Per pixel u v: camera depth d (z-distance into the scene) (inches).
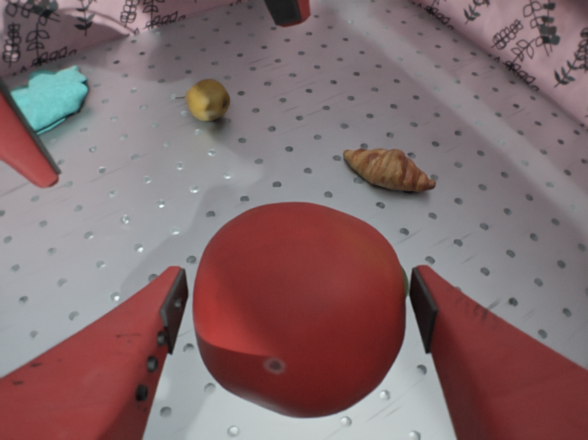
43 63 31.02
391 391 18.24
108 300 20.25
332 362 4.11
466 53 33.46
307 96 29.38
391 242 22.72
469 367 3.35
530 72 30.82
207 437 16.91
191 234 22.60
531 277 21.70
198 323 4.54
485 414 2.95
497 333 3.66
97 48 32.36
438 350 4.03
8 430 2.63
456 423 3.47
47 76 27.75
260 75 30.60
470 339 3.61
